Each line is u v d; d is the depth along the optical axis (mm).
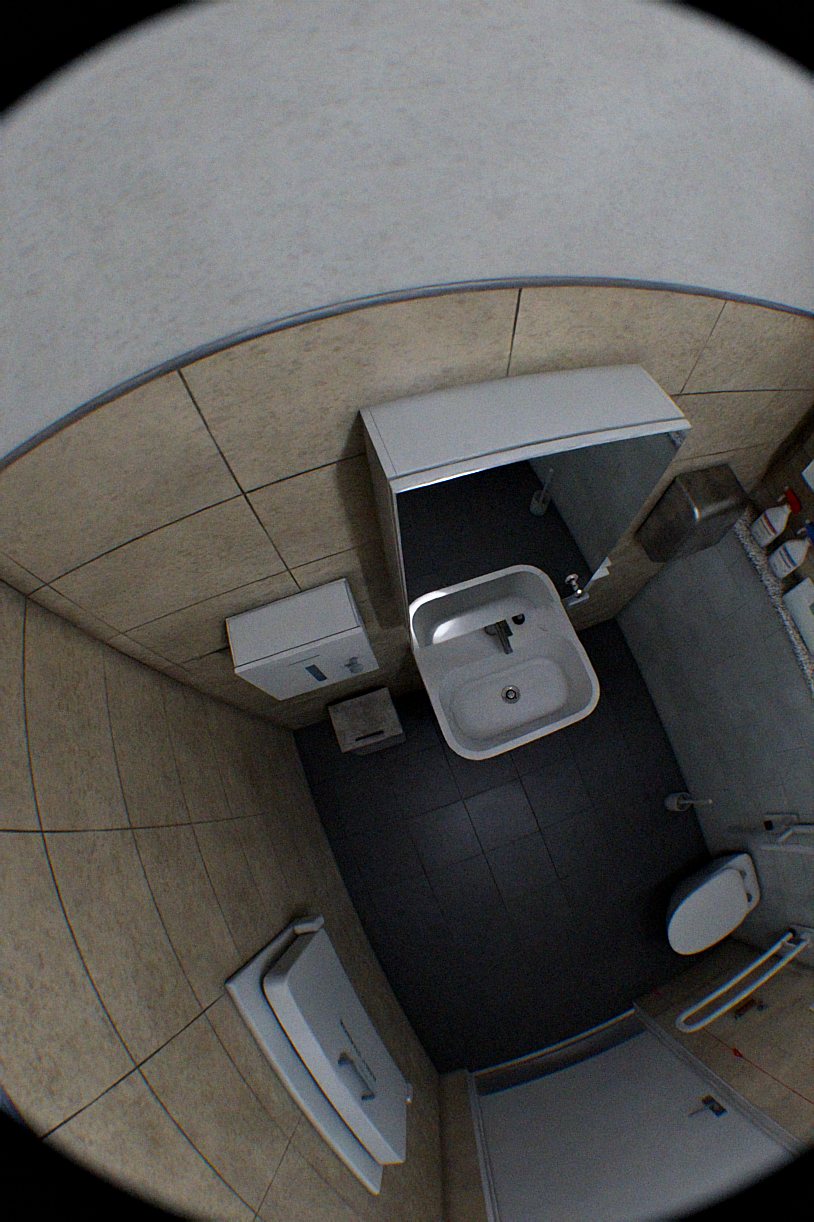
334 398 504
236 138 171
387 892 1865
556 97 183
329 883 1659
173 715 999
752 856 1494
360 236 313
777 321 526
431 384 537
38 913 306
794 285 437
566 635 1499
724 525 1079
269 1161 267
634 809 2007
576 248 377
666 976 1603
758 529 1246
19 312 203
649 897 1813
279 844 1347
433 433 519
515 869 1911
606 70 144
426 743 2152
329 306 380
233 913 827
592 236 361
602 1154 565
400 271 367
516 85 171
